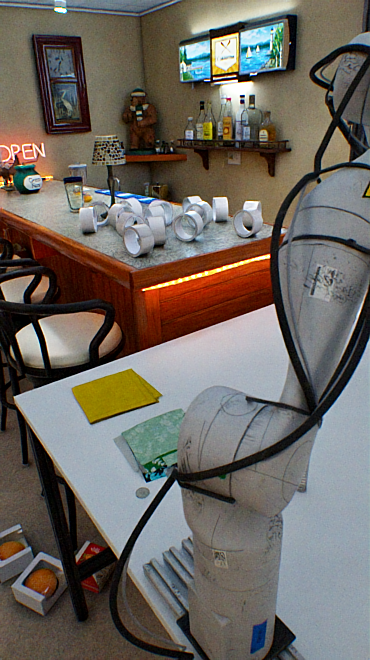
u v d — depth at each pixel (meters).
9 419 2.396
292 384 0.362
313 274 0.385
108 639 1.349
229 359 1.169
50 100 3.178
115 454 0.855
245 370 1.116
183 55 2.996
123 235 1.371
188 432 0.381
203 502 0.415
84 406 0.992
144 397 1.015
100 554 1.379
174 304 1.411
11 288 1.890
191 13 2.949
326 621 0.554
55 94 3.190
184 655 0.479
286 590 0.595
